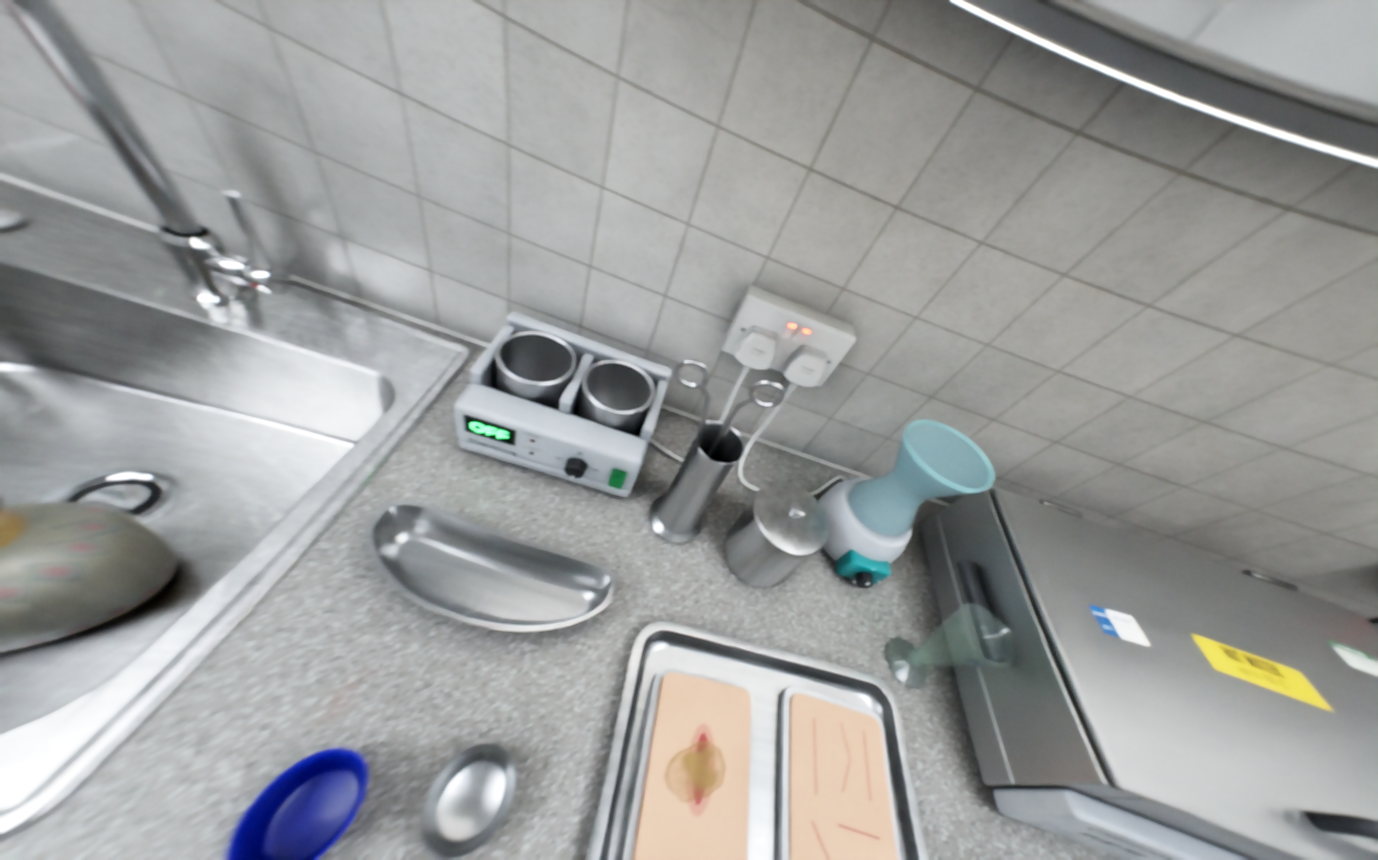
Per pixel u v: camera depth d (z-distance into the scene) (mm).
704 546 612
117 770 367
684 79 432
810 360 567
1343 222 464
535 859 392
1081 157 440
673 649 518
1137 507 762
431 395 615
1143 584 612
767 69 419
